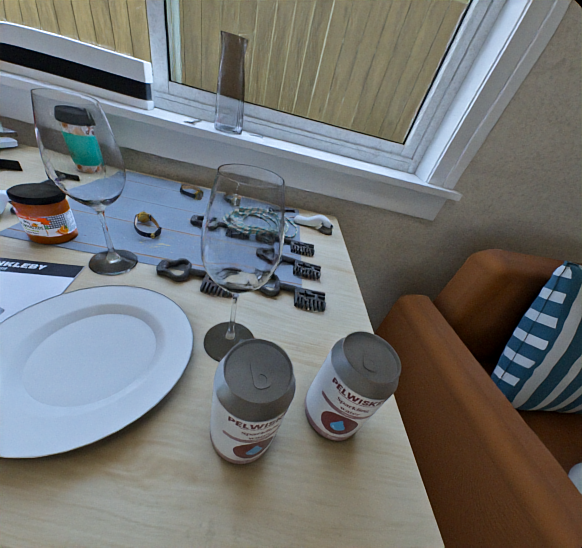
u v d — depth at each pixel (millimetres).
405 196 804
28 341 277
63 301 319
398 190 793
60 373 264
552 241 905
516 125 695
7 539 177
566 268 585
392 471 265
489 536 476
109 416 234
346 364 216
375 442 284
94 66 651
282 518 217
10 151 649
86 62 647
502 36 606
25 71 665
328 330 405
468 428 535
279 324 392
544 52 606
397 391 761
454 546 538
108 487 209
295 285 476
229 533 204
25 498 195
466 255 950
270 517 216
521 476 456
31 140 756
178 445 241
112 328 317
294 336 380
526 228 877
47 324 295
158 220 548
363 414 226
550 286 611
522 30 578
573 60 612
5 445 204
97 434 221
